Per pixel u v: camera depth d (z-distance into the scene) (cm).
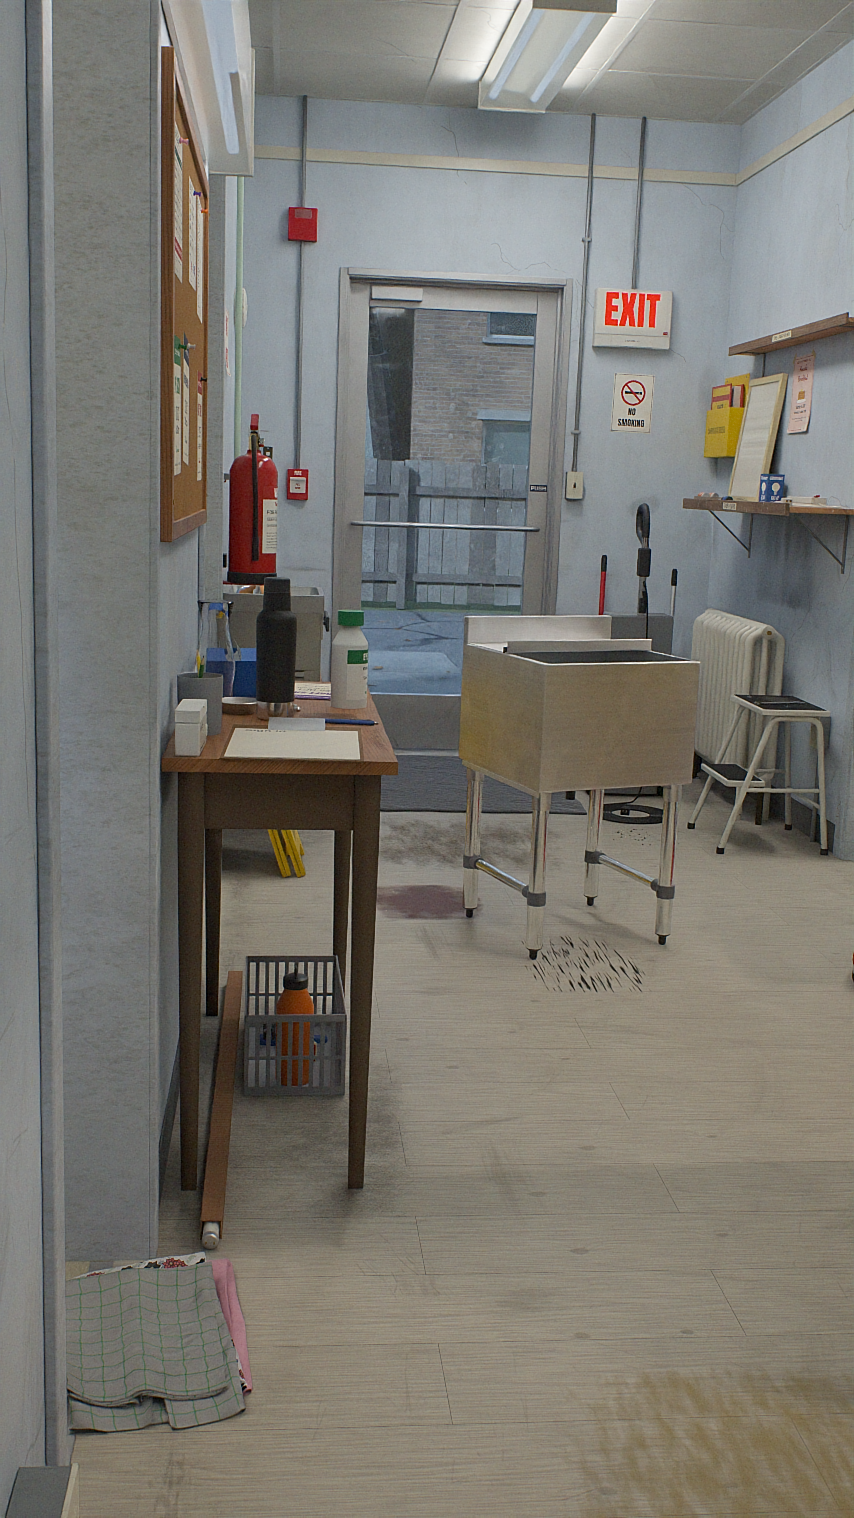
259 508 429.5
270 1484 174.6
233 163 308.6
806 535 526.8
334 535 625.3
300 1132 269.0
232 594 453.2
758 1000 348.3
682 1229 238.6
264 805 234.7
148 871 211.9
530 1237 234.3
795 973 369.1
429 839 494.5
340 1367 198.1
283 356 610.5
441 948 378.7
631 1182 254.2
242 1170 253.4
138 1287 207.6
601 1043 317.6
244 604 454.1
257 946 374.9
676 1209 245.2
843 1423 190.0
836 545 498.2
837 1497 175.9
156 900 213.1
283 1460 178.9
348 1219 237.9
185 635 285.1
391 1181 251.4
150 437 200.5
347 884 322.4
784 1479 178.8
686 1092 293.3
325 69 551.5
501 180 605.4
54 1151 117.7
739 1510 173.0
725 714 553.0
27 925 109.2
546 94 537.9
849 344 489.8
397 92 580.3
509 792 572.5
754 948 388.3
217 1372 191.8
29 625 107.8
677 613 647.4
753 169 590.6
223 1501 171.4
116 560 203.0
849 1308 217.1
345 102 593.9
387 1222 237.4
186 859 234.0
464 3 469.5
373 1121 274.7
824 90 516.9
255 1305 212.2
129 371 198.4
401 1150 263.2
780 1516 172.3
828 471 506.7
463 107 598.4
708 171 612.6
